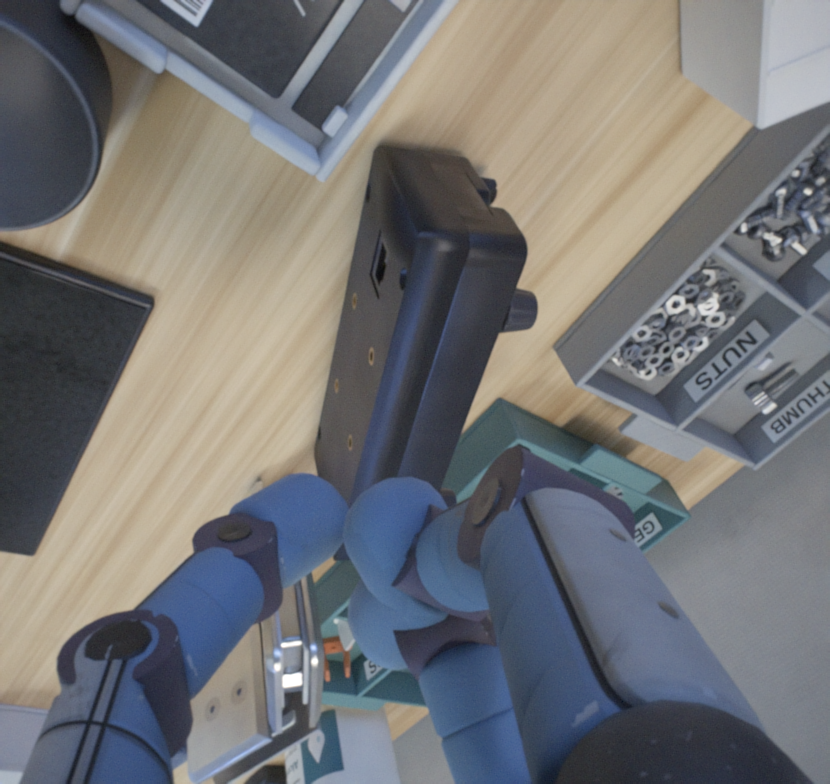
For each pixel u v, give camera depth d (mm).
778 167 236
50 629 357
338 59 199
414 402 220
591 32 216
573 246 268
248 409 287
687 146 250
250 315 258
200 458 300
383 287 212
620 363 302
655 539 377
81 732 91
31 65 159
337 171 228
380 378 213
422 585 121
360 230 238
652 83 232
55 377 250
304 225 238
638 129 241
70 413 262
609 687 55
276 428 298
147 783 89
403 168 209
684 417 313
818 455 394
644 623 61
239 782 533
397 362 207
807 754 351
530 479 91
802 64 188
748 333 300
